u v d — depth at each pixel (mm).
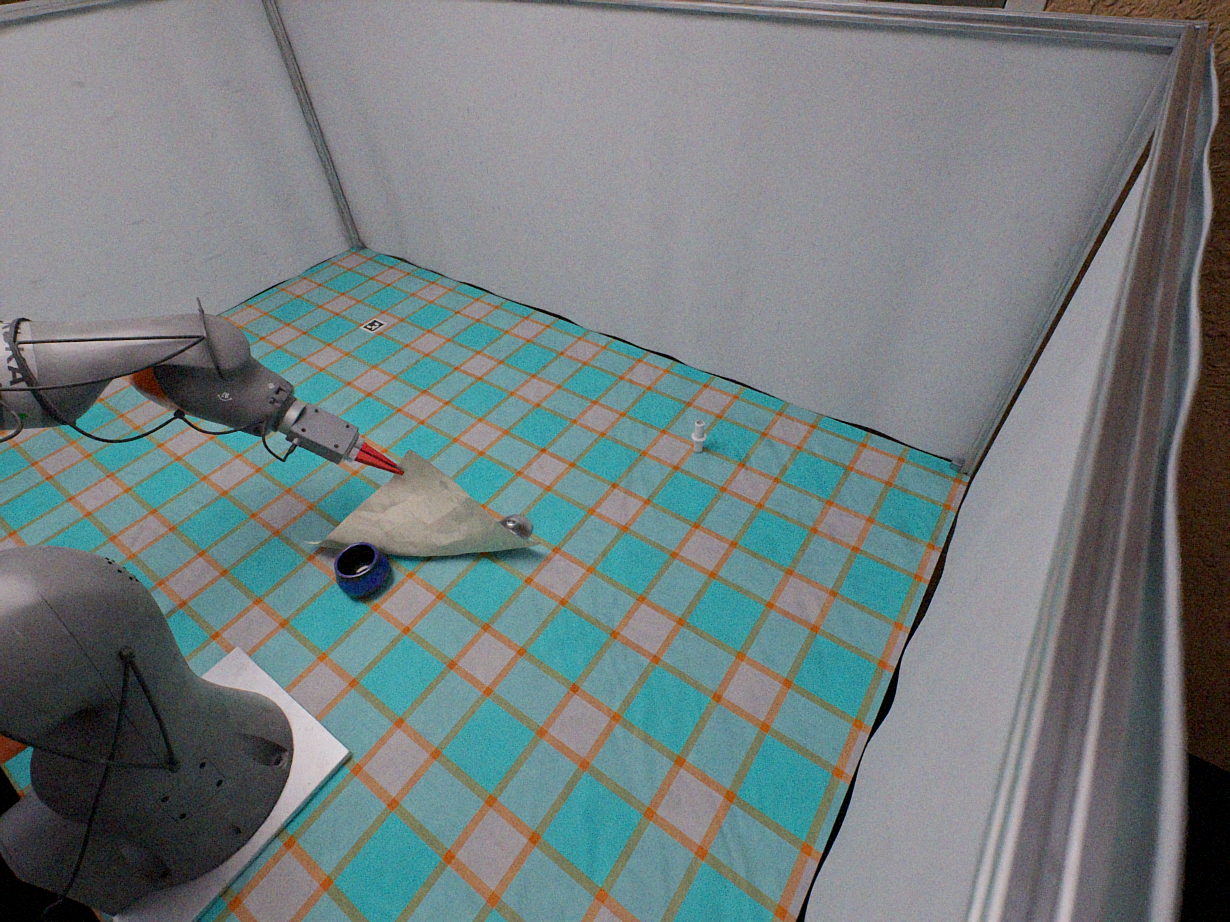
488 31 1218
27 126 1264
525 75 1233
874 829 495
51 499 1228
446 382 1442
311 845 776
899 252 1017
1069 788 154
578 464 1232
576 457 1247
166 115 1446
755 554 1060
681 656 933
